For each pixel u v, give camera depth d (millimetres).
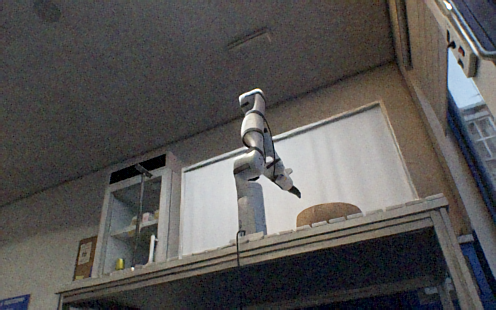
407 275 1404
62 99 3022
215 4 2361
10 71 2716
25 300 3528
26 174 3986
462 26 1003
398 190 1716
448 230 815
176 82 2934
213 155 3295
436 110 2193
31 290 3568
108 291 1210
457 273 768
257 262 1004
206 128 3473
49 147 3586
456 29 1170
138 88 2968
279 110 3183
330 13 2472
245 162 1214
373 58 2846
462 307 734
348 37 2656
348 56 2813
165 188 2477
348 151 1939
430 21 1691
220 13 2421
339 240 923
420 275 1422
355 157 1908
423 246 1095
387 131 1891
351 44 2713
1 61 2628
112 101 3081
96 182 3901
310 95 3101
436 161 2346
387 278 1423
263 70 2879
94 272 2407
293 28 2559
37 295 3492
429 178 2317
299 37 2629
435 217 841
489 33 999
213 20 2463
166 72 2837
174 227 2425
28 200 4362
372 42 2708
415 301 1552
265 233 1051
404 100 2664
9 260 3977
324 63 2859
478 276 1485
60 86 2893
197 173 2399
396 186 1729
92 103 3087
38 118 3204
